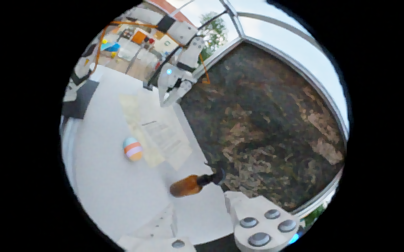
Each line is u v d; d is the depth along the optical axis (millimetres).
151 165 220
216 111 443
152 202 158
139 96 330
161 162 251
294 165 236
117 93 242
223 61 454
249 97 363
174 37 95
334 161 119
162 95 182
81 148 88
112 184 116
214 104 454
